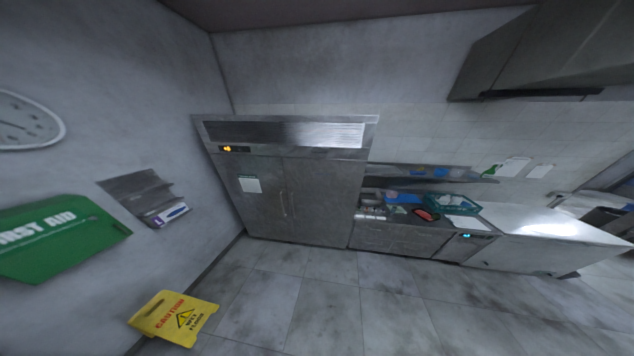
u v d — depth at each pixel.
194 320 1.140
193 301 1.156
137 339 1.068
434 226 1.361
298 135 1.000
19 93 0.586
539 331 1.191
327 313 1.292
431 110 1.389
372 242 1.666
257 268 1.676
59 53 0.655
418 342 1.127
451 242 1.458
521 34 0.780
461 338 1.150
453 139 1.510
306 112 1.579
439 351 1.084
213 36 1.312
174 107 1.115
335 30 1.167
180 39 1.099
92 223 0.719
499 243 1.370
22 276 0.569
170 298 1.034
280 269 1.667
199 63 1.255
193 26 1.174
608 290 1.484
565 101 1.205
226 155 1.203
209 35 1.310
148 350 1.079
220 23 1.168
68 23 0.667
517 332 1.185
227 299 1.387
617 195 3.390
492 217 1.481
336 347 1.100
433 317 1.271
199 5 0.983
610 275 1.628
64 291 0.744
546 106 1.242
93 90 0.754
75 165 0.730
